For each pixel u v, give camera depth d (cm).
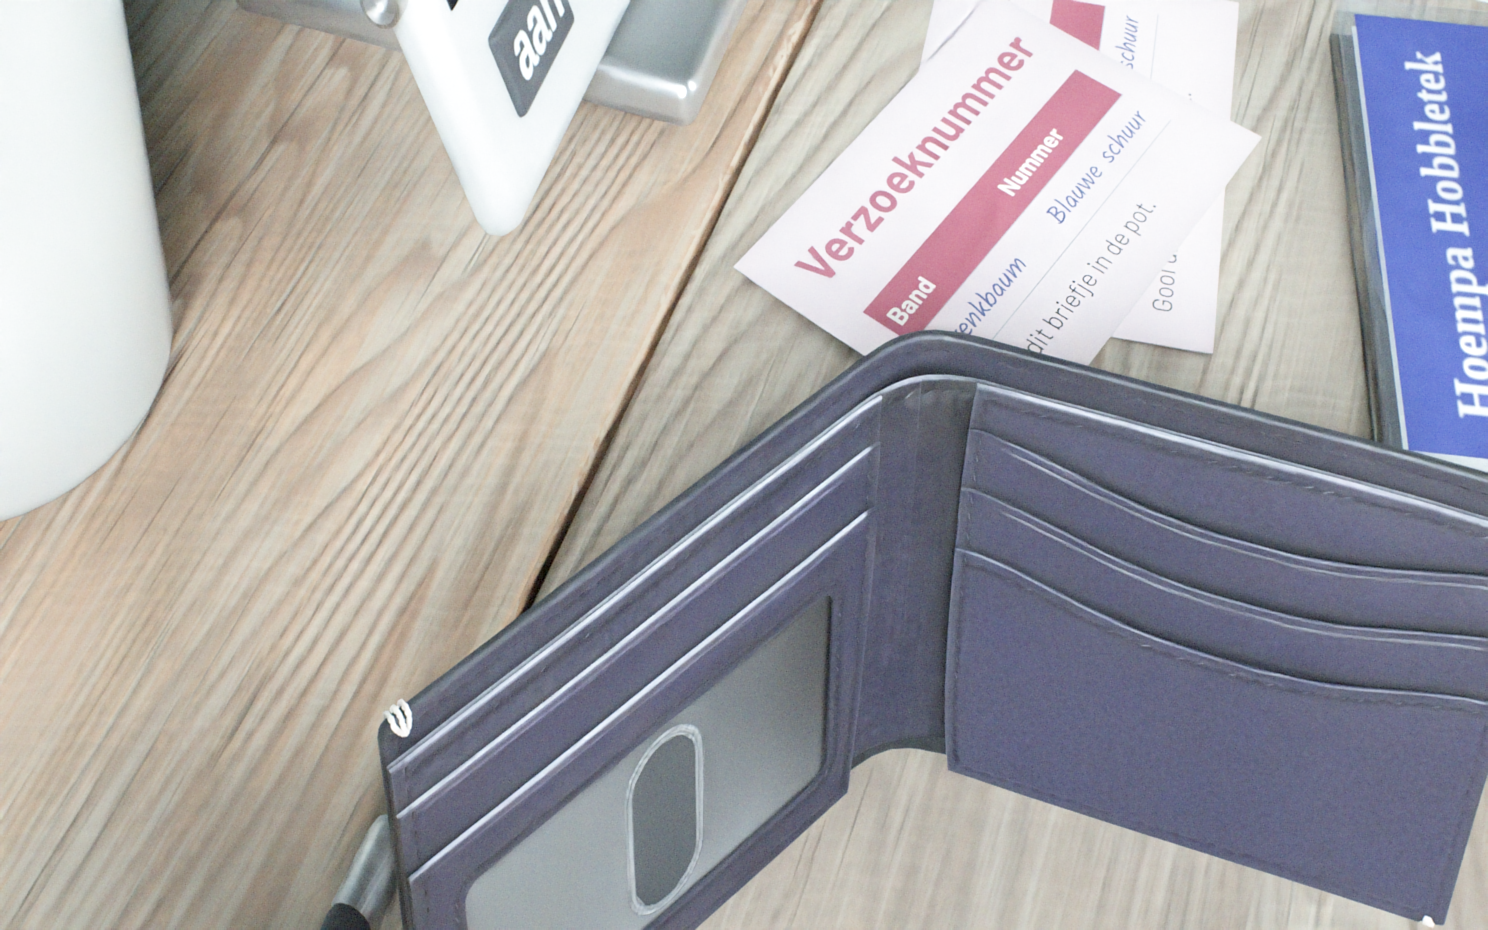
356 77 49.0
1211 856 36.5
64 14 36.3
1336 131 48.4
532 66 44.0
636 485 41.5
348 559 40.2
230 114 48.2
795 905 35.8
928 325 44.1
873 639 35.5
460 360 43.5
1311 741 34.2
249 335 43.8
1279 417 31.3
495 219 43.5
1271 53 50.1
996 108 48.5
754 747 34.2
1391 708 33.2
